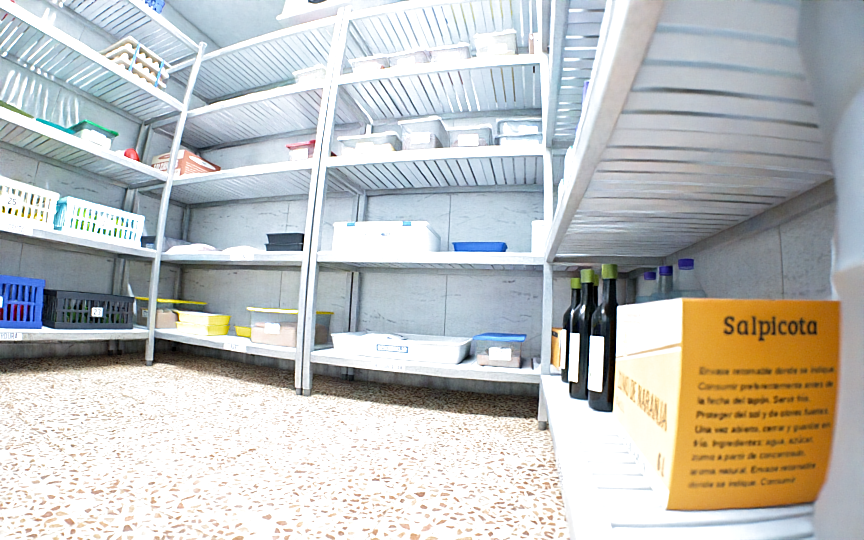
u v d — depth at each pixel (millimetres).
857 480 77
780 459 268
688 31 207
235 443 821
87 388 1009
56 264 1358
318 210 1441
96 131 1285
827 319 270
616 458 438
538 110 1679
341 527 531
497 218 1715
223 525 479
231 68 1908
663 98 289
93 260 1565
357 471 754
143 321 1706
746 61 217
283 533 490
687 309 313
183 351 2072
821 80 104
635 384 457
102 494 464
